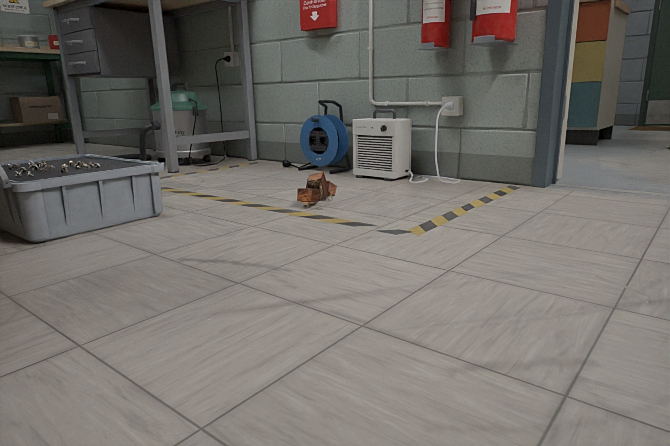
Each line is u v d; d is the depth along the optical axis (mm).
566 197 1614
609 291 856
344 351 675
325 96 2346
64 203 1240
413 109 2058
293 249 1128
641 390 573
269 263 1037
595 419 525
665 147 2917
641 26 4490
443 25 1794
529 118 1766
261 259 1064
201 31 2824
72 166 1474
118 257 1098
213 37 2769
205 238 1232
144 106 3390
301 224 1346
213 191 1848
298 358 659
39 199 1191
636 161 2380
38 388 603
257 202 1639
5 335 742
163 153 2557
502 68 1789
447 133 1984
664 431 504
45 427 531
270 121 2624
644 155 2588
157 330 748
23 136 3986
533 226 1277
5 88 3839
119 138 3713
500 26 1619
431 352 667
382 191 1779
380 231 1259
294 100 2480
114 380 617
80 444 503
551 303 813
